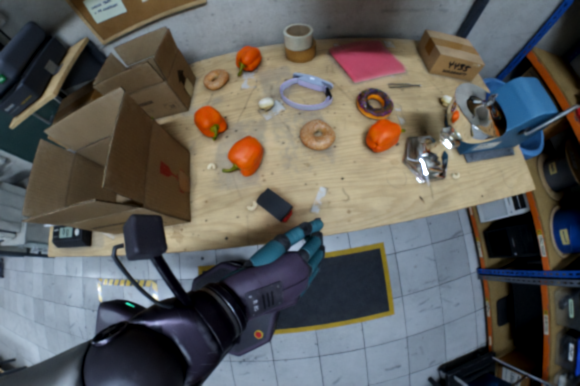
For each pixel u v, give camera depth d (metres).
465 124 0.269
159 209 0.352
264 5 0.494
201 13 0.477
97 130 0.332
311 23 0.576
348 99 0.541
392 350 1.055
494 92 0.359
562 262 0.569
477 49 0.634
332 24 0.584
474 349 0.975
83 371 0.071
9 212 0.732
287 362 1.082
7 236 0.730
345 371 1.040
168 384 0.091
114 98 0.281
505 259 1.049
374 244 1.262
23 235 0.800
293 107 0.539
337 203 0.461
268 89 0.567
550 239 0.613
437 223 1.266
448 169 0.467
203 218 0.470
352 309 1.153
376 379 1.003
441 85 0.548
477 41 0.593
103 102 0.278
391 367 1.019
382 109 0.492
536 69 0.523
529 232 0.742
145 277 1.277
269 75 0.585
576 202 0.631
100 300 1.229
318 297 1.190
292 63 0.595
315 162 0.492
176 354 0.115
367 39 0.622
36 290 1.253
